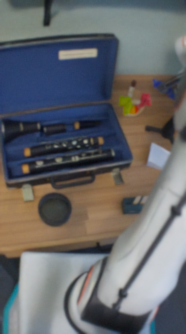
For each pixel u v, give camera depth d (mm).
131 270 320
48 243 714
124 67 1071
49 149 807
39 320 561
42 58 774
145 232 302
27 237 715
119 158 864
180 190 258
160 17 888
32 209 756
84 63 826
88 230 746
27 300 581
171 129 906
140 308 339
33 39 712
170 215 267
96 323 403
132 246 321
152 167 873
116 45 772
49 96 881
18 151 833
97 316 394
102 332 472
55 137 861
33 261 630
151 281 315
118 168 818
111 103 990
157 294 318
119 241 367
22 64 769
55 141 846
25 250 709
